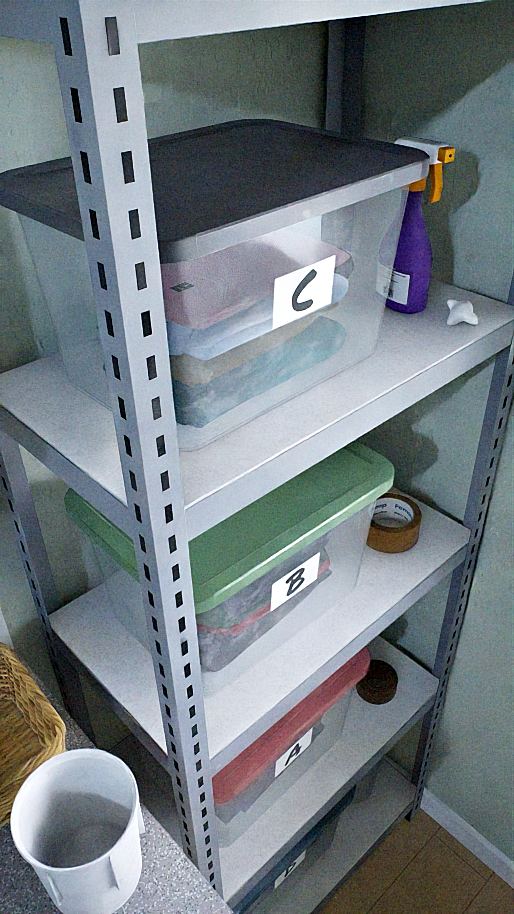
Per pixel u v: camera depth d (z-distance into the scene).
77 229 0.631
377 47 1.048
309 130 0.882
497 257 1.047
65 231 0.648
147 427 0.595
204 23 0.477
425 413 1.277
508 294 1.059
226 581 0.854
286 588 0.986
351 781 1.359
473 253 1.073
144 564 0.701
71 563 1.150
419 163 0.758
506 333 0.996
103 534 0.924
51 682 1.238
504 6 0.896
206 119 0.970
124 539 0.916
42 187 0.716
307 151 0.815
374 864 1.723
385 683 1.517
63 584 1.158
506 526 1.248
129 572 0.890
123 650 1.071
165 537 0.671
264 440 0.766
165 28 0.459
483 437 1.169
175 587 0.715
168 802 1.317
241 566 0.874
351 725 1.439
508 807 1.582
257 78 0.999
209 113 0.969
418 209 0.947
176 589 0.717
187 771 0.893
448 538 1.256
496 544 1.283
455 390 1.206
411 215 0.947
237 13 0.491
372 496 0.993
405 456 1.360
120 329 0.540
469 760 1.616
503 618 1.348
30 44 0.775
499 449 1.155
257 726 0.981
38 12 0.451
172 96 0.920
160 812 1.302
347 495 0.980
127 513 0.686
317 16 0.539
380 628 1.136
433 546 1.240
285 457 0.755
